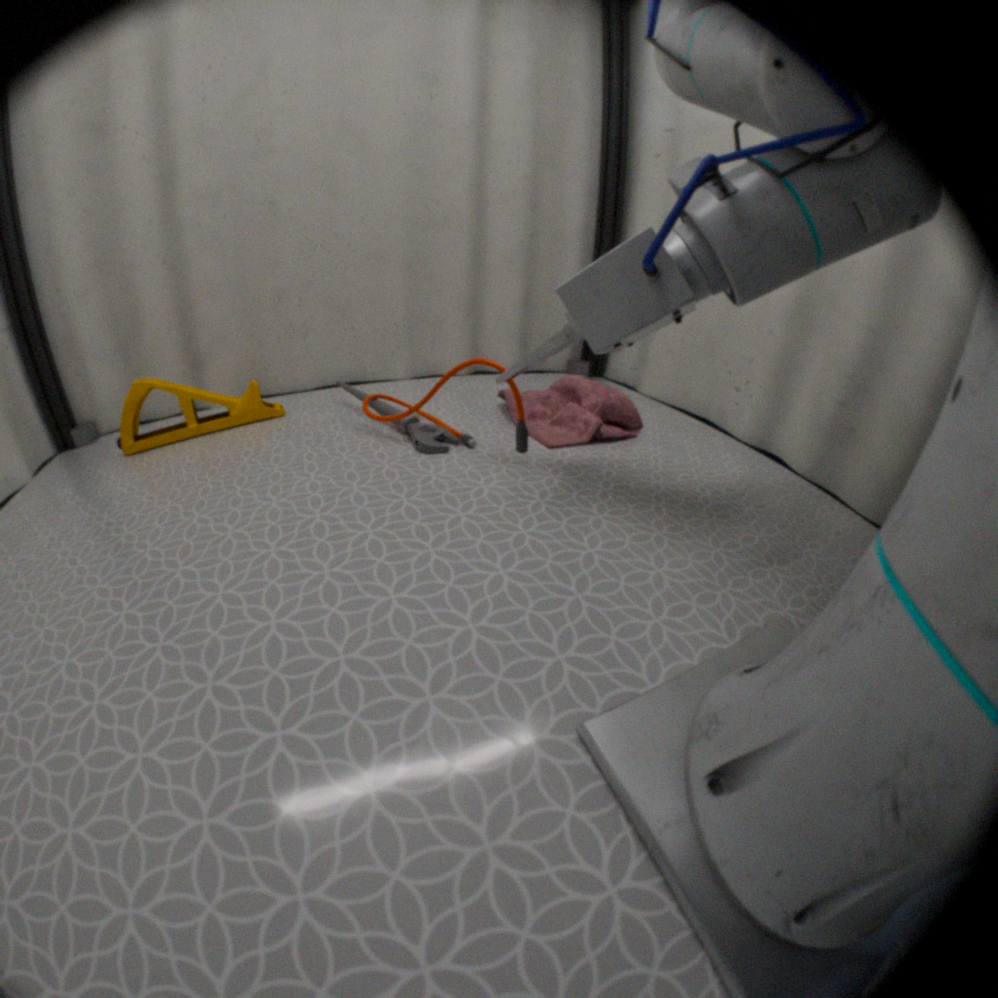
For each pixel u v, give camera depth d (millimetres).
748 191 144
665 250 198
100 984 67
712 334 528
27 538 315
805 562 273
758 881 87
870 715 67
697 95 139
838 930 60
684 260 205
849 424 344
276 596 253
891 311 236
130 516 341
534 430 486
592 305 249
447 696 194
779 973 63
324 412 569
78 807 127
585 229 625
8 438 396
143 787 143
